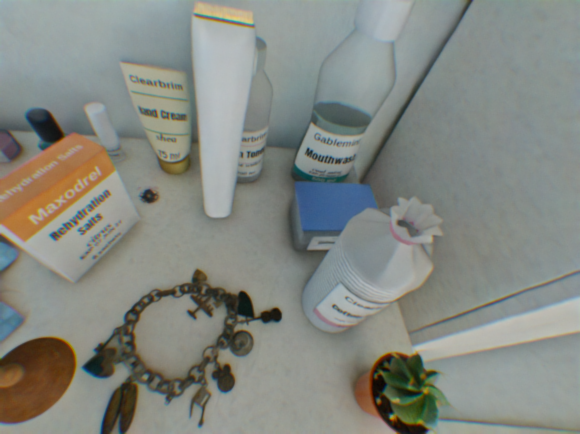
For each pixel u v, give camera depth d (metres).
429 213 0.331
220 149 0.251
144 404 0.219
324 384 0.249
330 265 0.205
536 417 0.524
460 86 0.287
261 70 0.256
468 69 0.278
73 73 0.307
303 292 0.285
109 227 0.264
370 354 0.271
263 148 0.325
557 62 0.203
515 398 0.563
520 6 0.229
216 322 0.261
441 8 0.291
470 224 0.275
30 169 0.195
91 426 0.206
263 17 0.281
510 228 0.236
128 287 0.264
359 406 0.245
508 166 0.238
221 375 0.234
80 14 0.263
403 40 0.315
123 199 0.264
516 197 0.231
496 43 0.249
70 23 0.268
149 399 0.221
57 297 0.248
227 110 0.226
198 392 0.224
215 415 0.223
